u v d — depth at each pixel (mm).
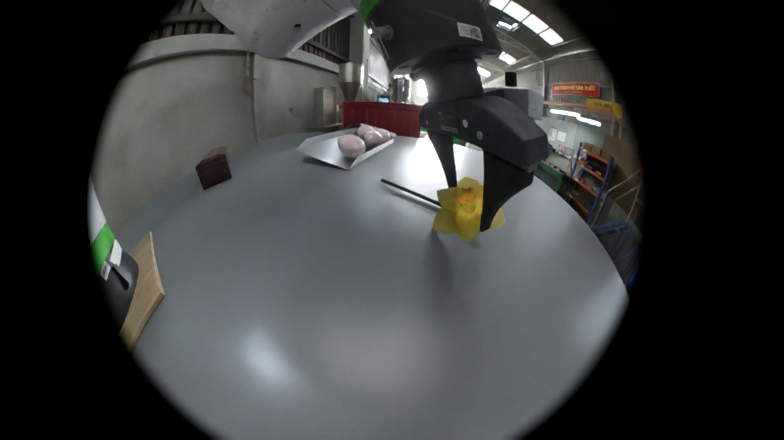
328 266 138
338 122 2238
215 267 114
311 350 74
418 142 702
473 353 64
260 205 219
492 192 96
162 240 116
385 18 52
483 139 77
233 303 90
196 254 120
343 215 204
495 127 61
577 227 161
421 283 123
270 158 457
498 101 62
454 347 73
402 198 244
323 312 100
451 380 51
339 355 74
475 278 121
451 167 176
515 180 66
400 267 139
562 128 1588
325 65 1767
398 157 444
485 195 108
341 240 167
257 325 81
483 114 66
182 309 60
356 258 147
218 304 83
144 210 171
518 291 98
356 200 236
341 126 2031
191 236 142
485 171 96
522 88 60
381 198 243
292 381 52
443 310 100
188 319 56
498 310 88
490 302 97
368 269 137
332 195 248
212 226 168
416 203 233
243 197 240
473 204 147
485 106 62
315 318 96
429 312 100
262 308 94
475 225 145
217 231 161
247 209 209
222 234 157
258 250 145
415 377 59
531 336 54
